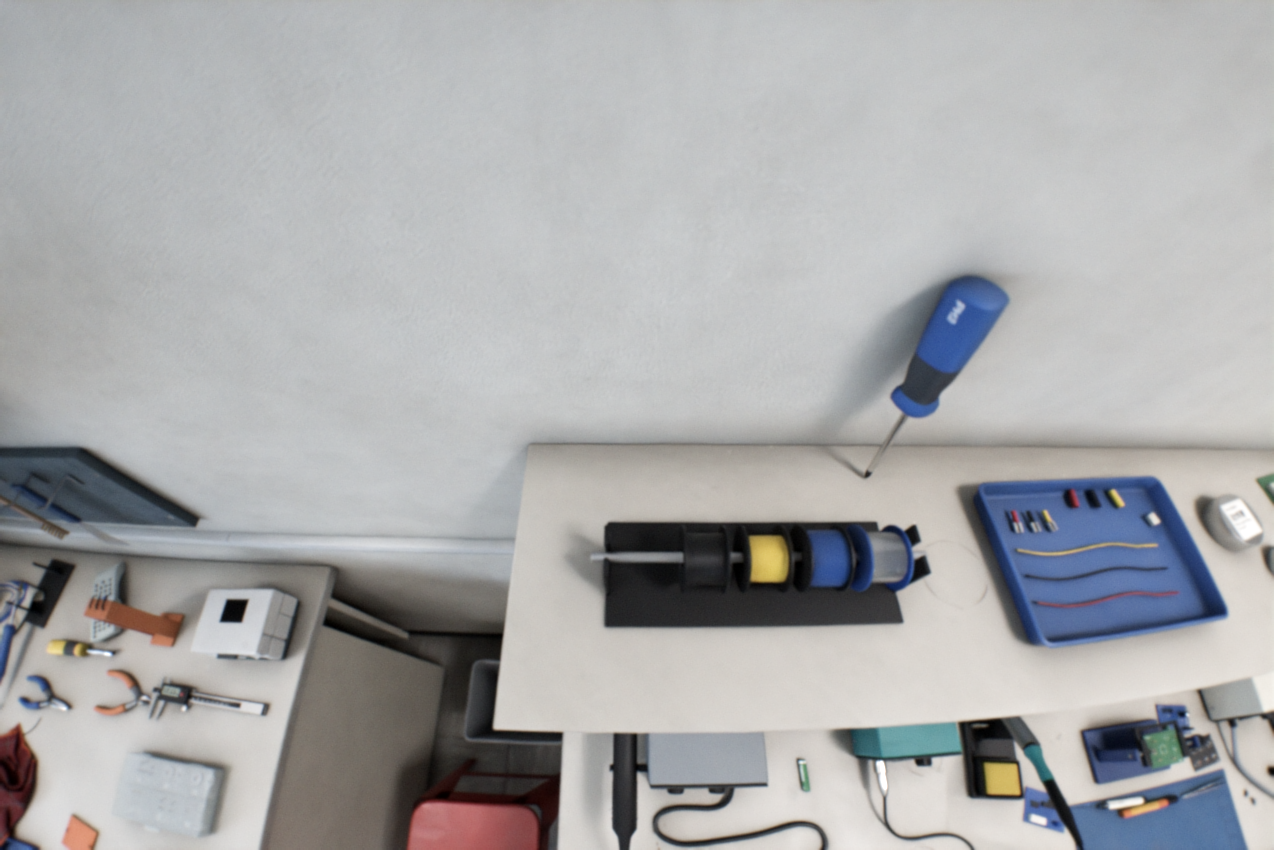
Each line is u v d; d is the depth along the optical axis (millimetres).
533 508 409
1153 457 435
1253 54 144
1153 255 246
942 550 386
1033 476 424
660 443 445
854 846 590
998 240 249
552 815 910
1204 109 169
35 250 237
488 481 516
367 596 1010
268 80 180
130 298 281
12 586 744
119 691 679
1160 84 165
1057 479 422
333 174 221
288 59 173
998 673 332
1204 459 433
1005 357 333
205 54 166
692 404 391
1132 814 569
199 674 703
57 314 286
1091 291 275
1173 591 357
